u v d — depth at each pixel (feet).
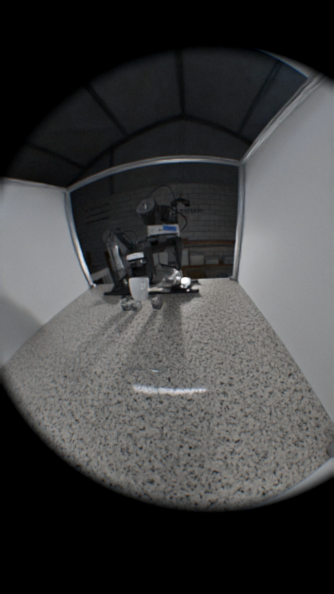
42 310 0.746
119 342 1.011
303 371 0.680
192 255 5.788
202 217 5.644
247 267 2.096
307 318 0.772
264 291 1.544
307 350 0.706
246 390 0.663
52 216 0.847
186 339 1.204
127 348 0.966
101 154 2.681
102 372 0.621
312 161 0.426
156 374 0.772
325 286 0.607
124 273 2.024
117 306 1.638
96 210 4.093
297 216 0.799
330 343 0.499
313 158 0.404
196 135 3.478
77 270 1.738
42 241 0.747
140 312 1.576
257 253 1.680
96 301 1.678
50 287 0.981
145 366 0.825
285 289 1.098
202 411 0.517
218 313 1.652
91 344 0.854
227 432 0.363
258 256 1.658
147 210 0.786
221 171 4.858
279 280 1.201
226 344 1.147
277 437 0.262
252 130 2.924
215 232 6.153
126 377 0.668
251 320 1.490
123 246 1.510
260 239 1.543
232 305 1.831
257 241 1.637
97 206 4.002
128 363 0.806
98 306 1.550
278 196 0.976
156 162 1.328
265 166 1.004
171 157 1.308
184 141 3.603
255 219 1.593
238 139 3.771
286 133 0.475
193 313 1.644
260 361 0.912
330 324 0.533
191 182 5.006
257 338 1.194
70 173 2.232
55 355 0.484
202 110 2.202
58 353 0.528
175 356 0.985
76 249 1.650
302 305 0.847
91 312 1.367
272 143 0.709
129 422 0.329
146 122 2.274
